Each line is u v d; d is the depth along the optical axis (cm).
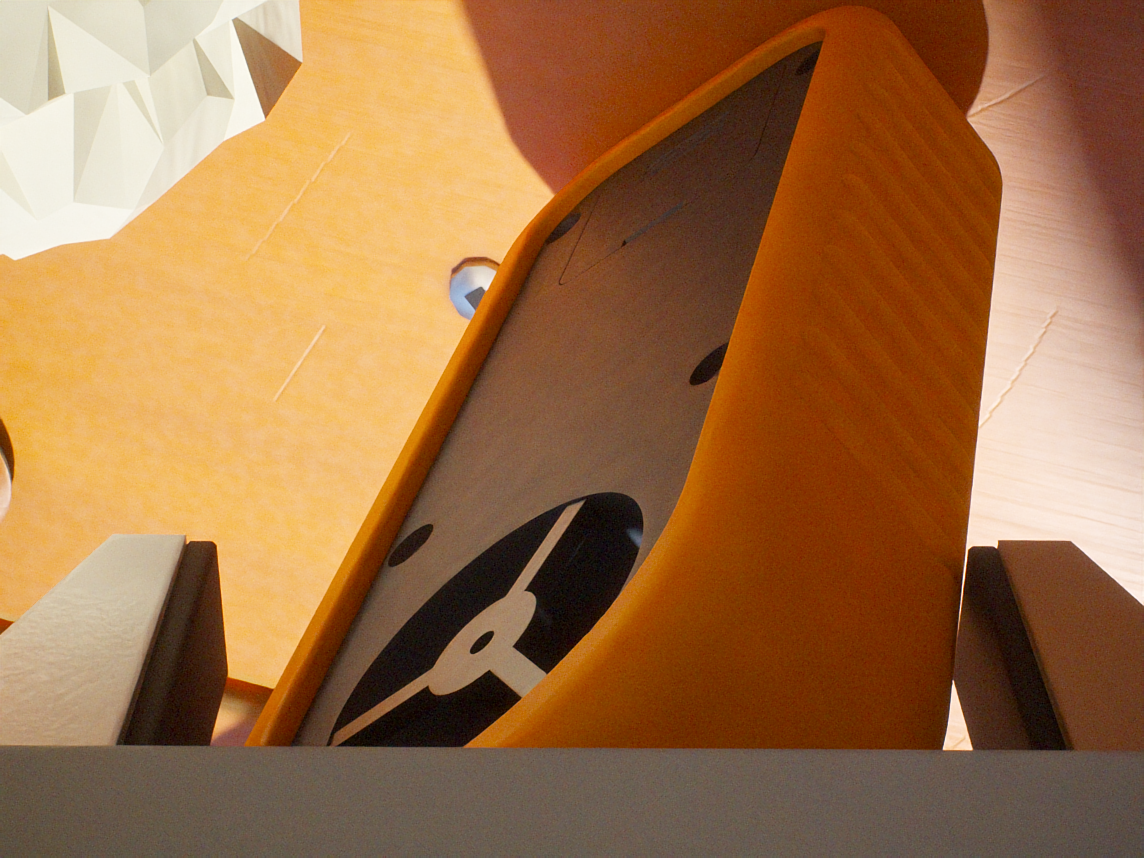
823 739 11.3
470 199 21.3
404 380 22.8
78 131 17.4
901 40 17.9
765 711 11.1
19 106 16.6
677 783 7.4
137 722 11.5
